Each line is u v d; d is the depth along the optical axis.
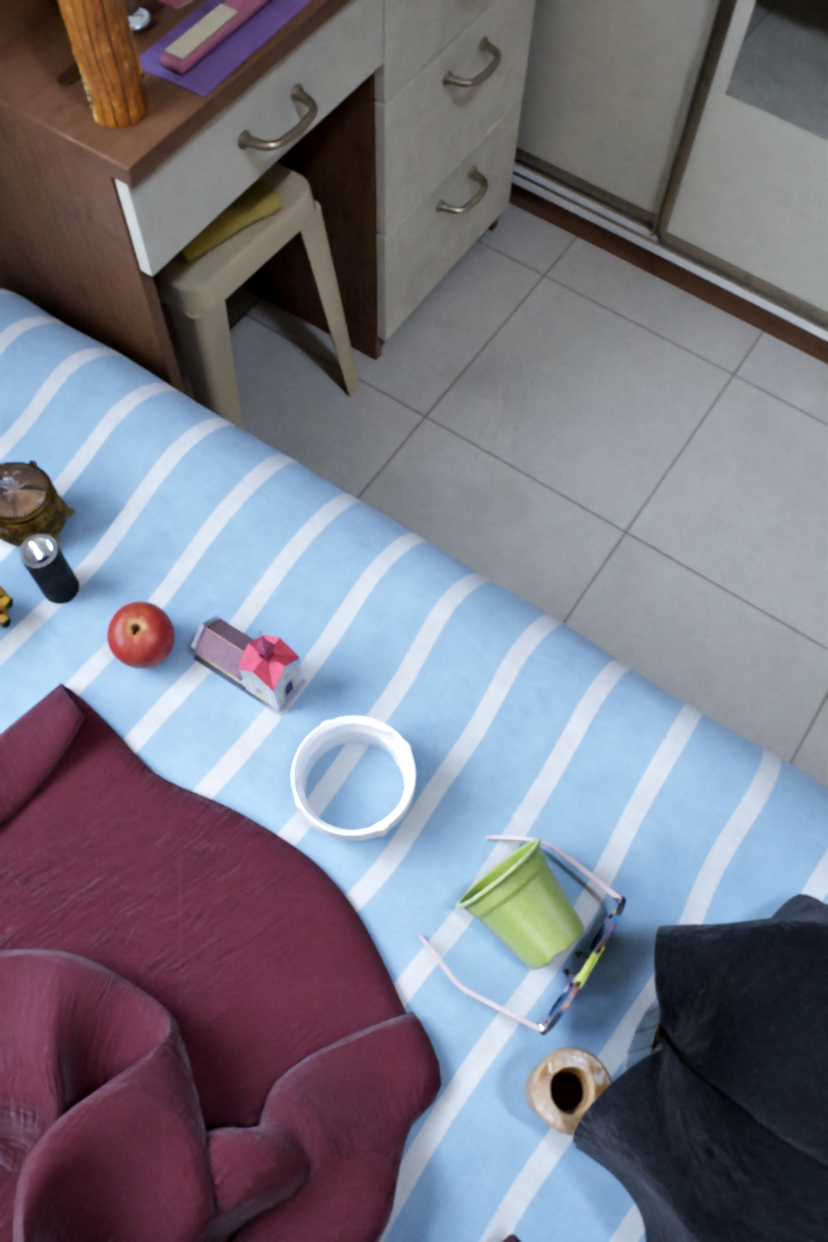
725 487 1.750
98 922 0.935
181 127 1.022
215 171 1.131
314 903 0.946
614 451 1.776
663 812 0.984
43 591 1.054
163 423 1.153
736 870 0.964
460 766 1.010
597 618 1.639
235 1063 0.886
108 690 1.036
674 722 1.021
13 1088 0.816
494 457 1.765
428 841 0.978
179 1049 0.837
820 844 0.967
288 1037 0.896
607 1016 0.914
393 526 1.148
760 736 1.561
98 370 1.189
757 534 1.712
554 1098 0.877
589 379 1.841
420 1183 0.855
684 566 1.683
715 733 1.023
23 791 0.976
